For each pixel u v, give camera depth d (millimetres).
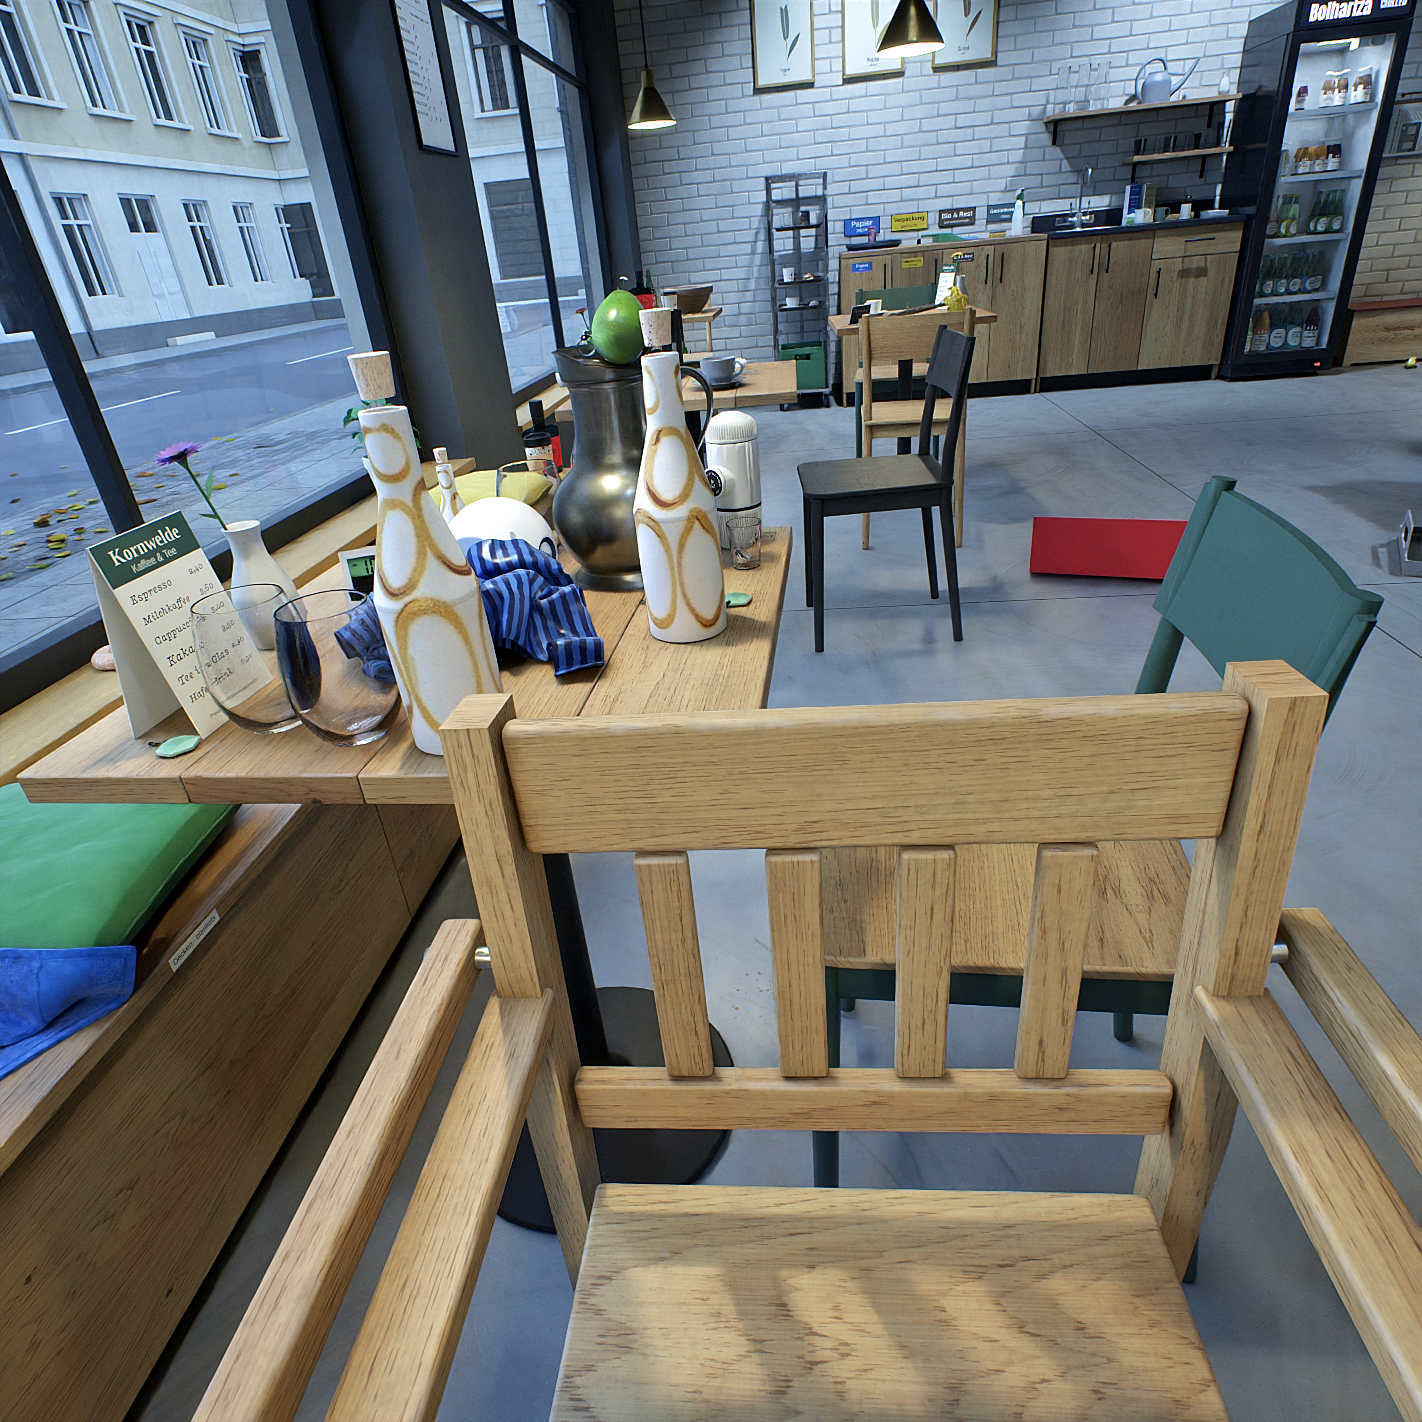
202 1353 1014
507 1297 1040
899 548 3317
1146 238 5404
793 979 476
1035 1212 532
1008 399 5782
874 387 4078
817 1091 508
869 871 951
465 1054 1366
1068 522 2785
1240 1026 424
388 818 1480
